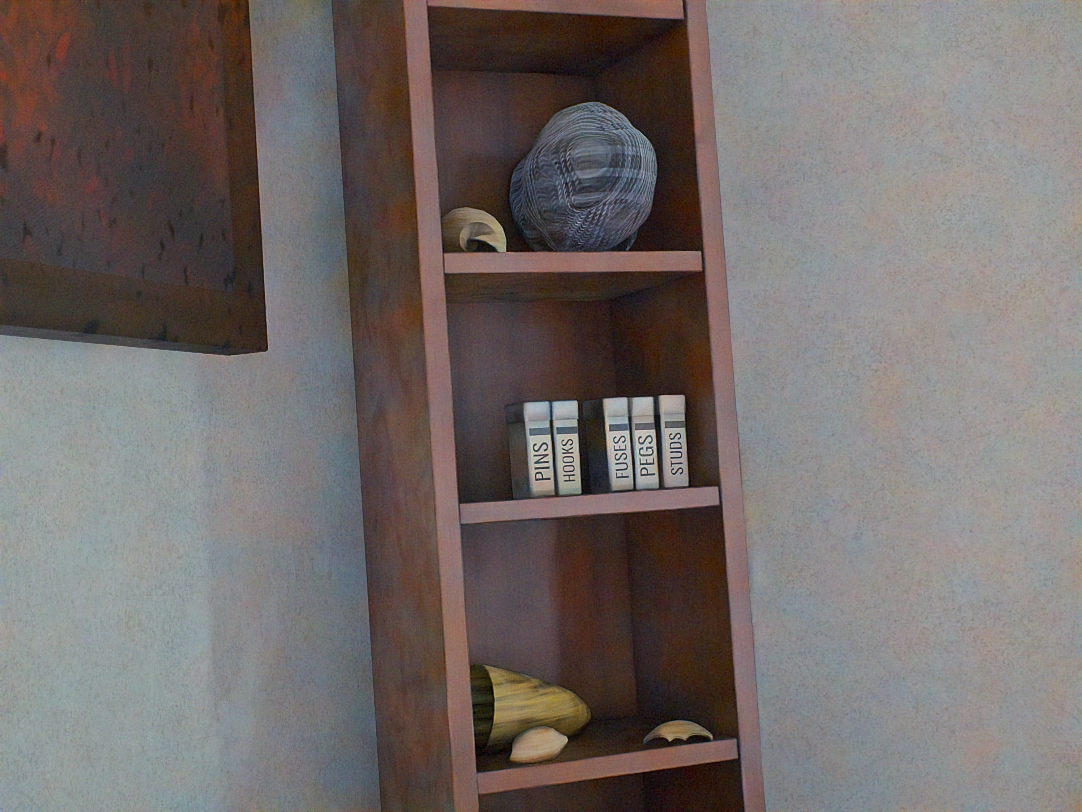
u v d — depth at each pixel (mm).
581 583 1330
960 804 1372
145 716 1111
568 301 1345
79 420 1073
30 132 997
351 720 1365
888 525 1401
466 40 1238
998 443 1369
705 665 1232
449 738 1108
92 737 1058
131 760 1093
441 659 1115
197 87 1169
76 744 1043
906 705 1391
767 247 1447
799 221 1437
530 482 1179
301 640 1303
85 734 1052
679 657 1270
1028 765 1353
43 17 1017
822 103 1432
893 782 1394
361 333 1254
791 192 1441
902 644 1394
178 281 1128
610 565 1341
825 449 1423
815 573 1424
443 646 1111
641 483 1216
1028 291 1363
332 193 1410
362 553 1406
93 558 1074
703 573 1229
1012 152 1371
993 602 1367
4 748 982
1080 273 1348
